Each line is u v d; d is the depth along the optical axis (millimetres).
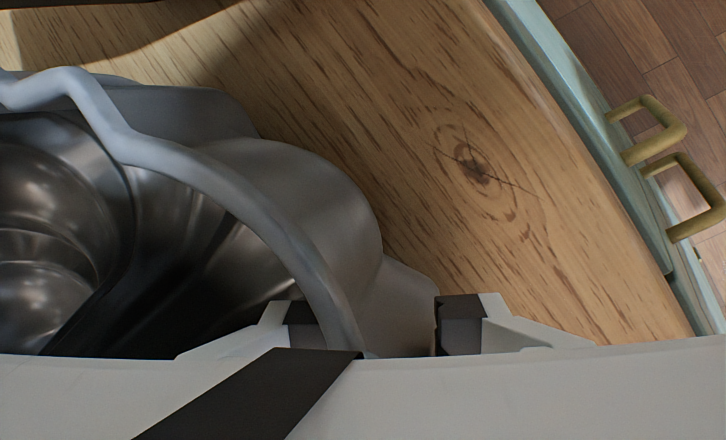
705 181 313
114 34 204
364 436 60
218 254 208
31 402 67
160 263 209
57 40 215
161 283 200
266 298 210
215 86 199
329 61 181
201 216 211
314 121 191
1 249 245
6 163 220
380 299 139
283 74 188
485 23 161
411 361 78
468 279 196
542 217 178
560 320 190
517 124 169
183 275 207
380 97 180
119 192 227
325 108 188
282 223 98
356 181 195
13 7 133
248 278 211
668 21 789
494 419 62
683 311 202
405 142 184
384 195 194
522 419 61
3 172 223
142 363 80
